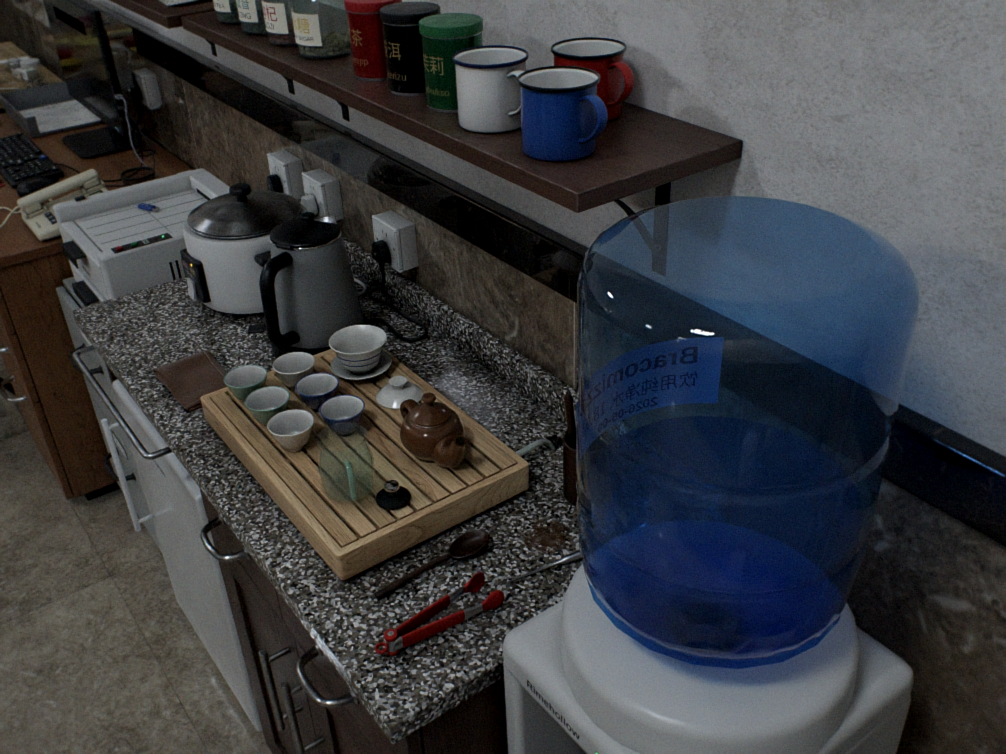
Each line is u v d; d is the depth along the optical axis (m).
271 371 1.576
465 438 1.297
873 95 0.931
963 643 1.048
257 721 1.933
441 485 1.321
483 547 1.266
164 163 2.731
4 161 2.742
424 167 1.672
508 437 1.488
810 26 0.962
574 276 1.384
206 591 1.862
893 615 1.118
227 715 2.045
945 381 0.976
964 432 0.978
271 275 1.558
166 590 2.364
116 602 2.335
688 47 1.101
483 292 1.631
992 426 0.950
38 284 2.321
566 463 1.321
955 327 0.945
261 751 1.967
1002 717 1.039
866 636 1.032
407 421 1.341
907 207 0.943
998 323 0.907
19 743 2.004
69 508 2.641
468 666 1.115
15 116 3.058
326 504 1.285
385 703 1.076
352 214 1.953
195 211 1.831
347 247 1.967
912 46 0.882
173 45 2.479
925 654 1.098
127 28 2.732
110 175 2.664
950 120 0.877
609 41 1.160
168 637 2.235
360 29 1.296
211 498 1.410
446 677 1.103
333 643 1.152
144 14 1.823
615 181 0.990
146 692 2.104
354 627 1.172
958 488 0.971
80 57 2.751
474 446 1.388
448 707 1.097
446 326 1.730
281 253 1.592
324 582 1.238
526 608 1.188
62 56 2.927
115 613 2.305
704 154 1.053
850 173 0.983
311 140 1.967
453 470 1.339
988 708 1.051
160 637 2.236
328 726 1.391
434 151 1.642
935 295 0.951
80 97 2.923
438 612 1.177
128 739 2.003
